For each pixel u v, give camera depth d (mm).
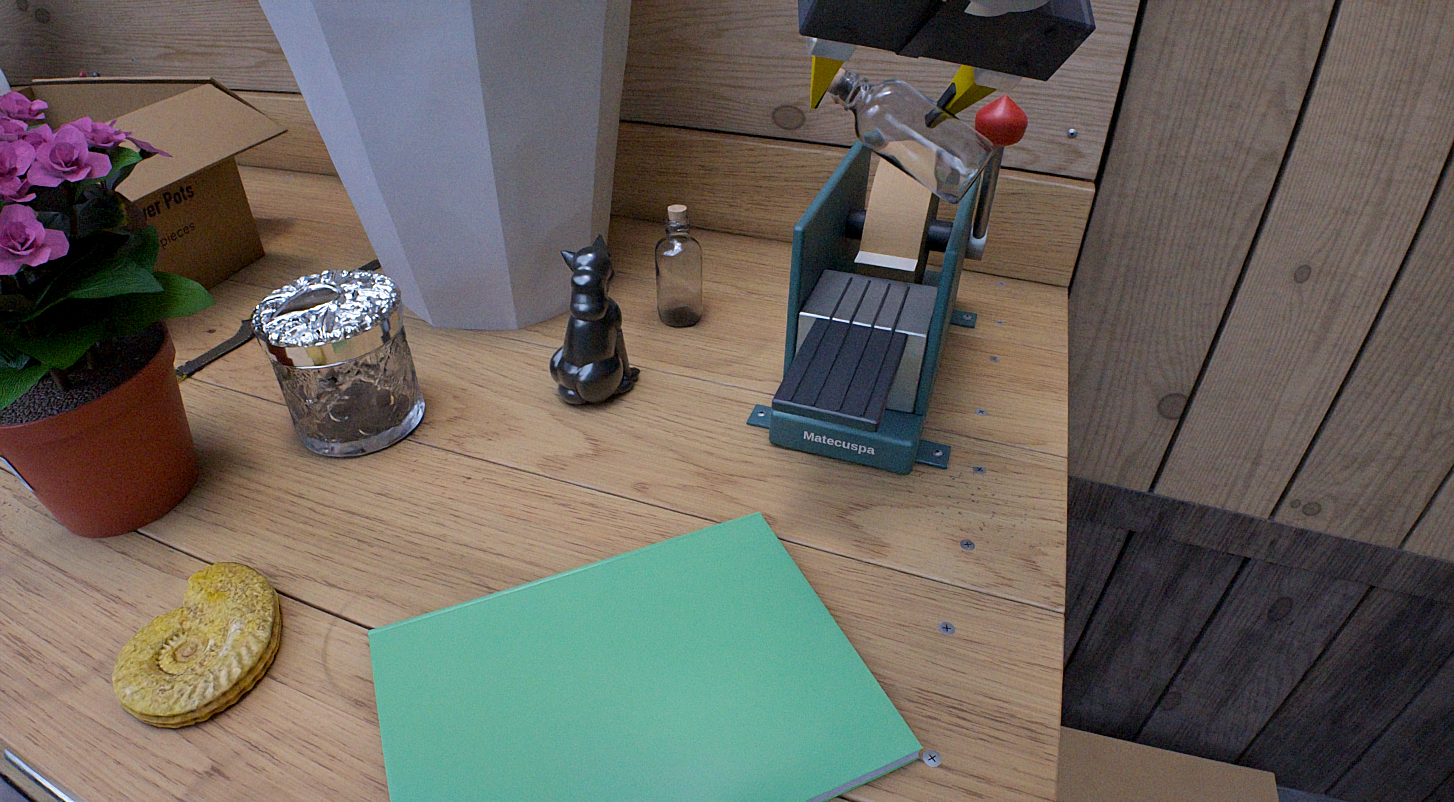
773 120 762
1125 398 816
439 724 356
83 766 337
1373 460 748
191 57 972
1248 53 598
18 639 394
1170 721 1062
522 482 508
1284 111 612
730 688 374
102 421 411
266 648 386
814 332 484
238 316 685
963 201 508
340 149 595
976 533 472
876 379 441
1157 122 656
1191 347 759
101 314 429
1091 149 674
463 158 551
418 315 683
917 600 431
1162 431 821
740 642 395
